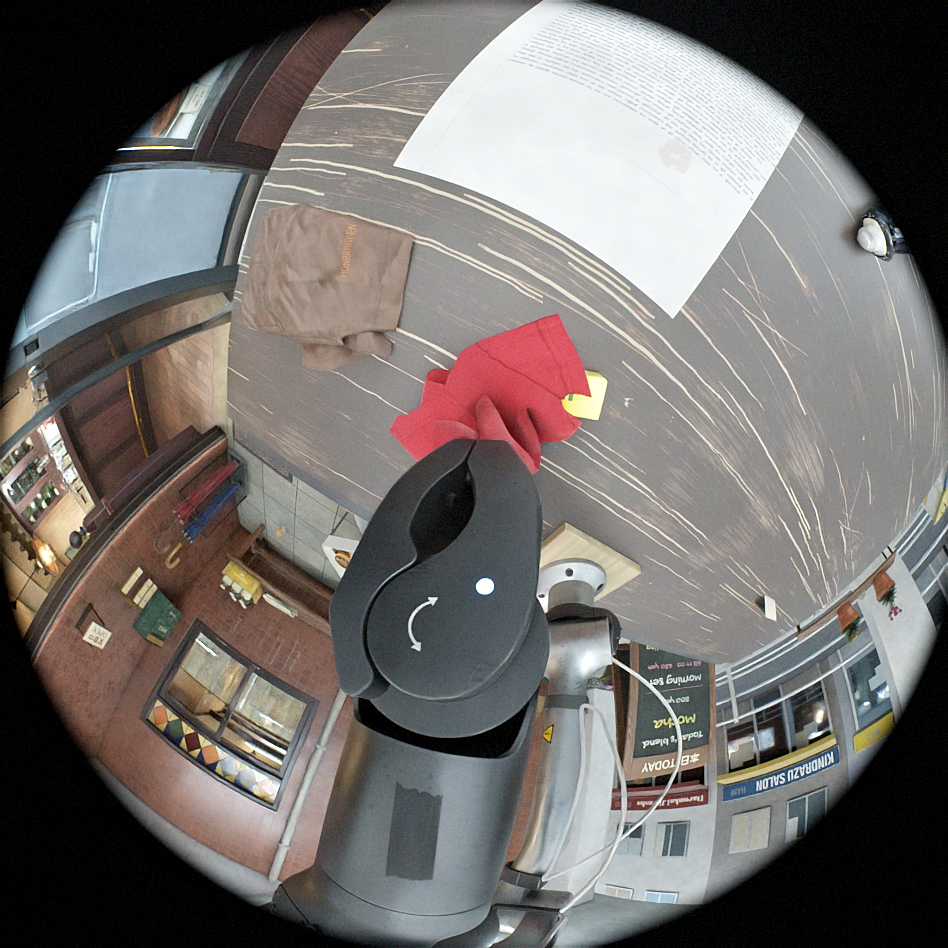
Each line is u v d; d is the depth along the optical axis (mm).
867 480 184
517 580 82
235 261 770
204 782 508
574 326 229
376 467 367
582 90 80
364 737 58
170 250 448
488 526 97
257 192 575
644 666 1020
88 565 427
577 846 944
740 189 96
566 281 207
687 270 170
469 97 103
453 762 52
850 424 166
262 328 261
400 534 98
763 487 264
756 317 168
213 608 1494
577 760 184
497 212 180
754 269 141
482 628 72
